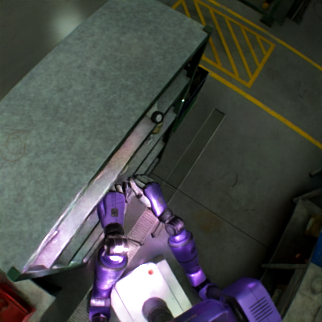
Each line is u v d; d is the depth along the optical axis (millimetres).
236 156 2916
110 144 940
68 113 958
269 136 3047
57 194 866
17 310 1749
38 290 1822
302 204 2641
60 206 855
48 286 2174
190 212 2669
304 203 2648
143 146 1749
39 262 1097
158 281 2171
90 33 1082
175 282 2284
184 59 1092
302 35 3682
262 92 3232
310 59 3541
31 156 893
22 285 1817
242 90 3201
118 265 1212
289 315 1645
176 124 2752
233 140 2972
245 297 1061
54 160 899
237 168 2874
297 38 3642
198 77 2613
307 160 3015
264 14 3640
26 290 1810
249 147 2970
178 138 2900
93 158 918
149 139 1754
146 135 1338
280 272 2401
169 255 2517
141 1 1175
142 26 1125
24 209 837
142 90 1022
